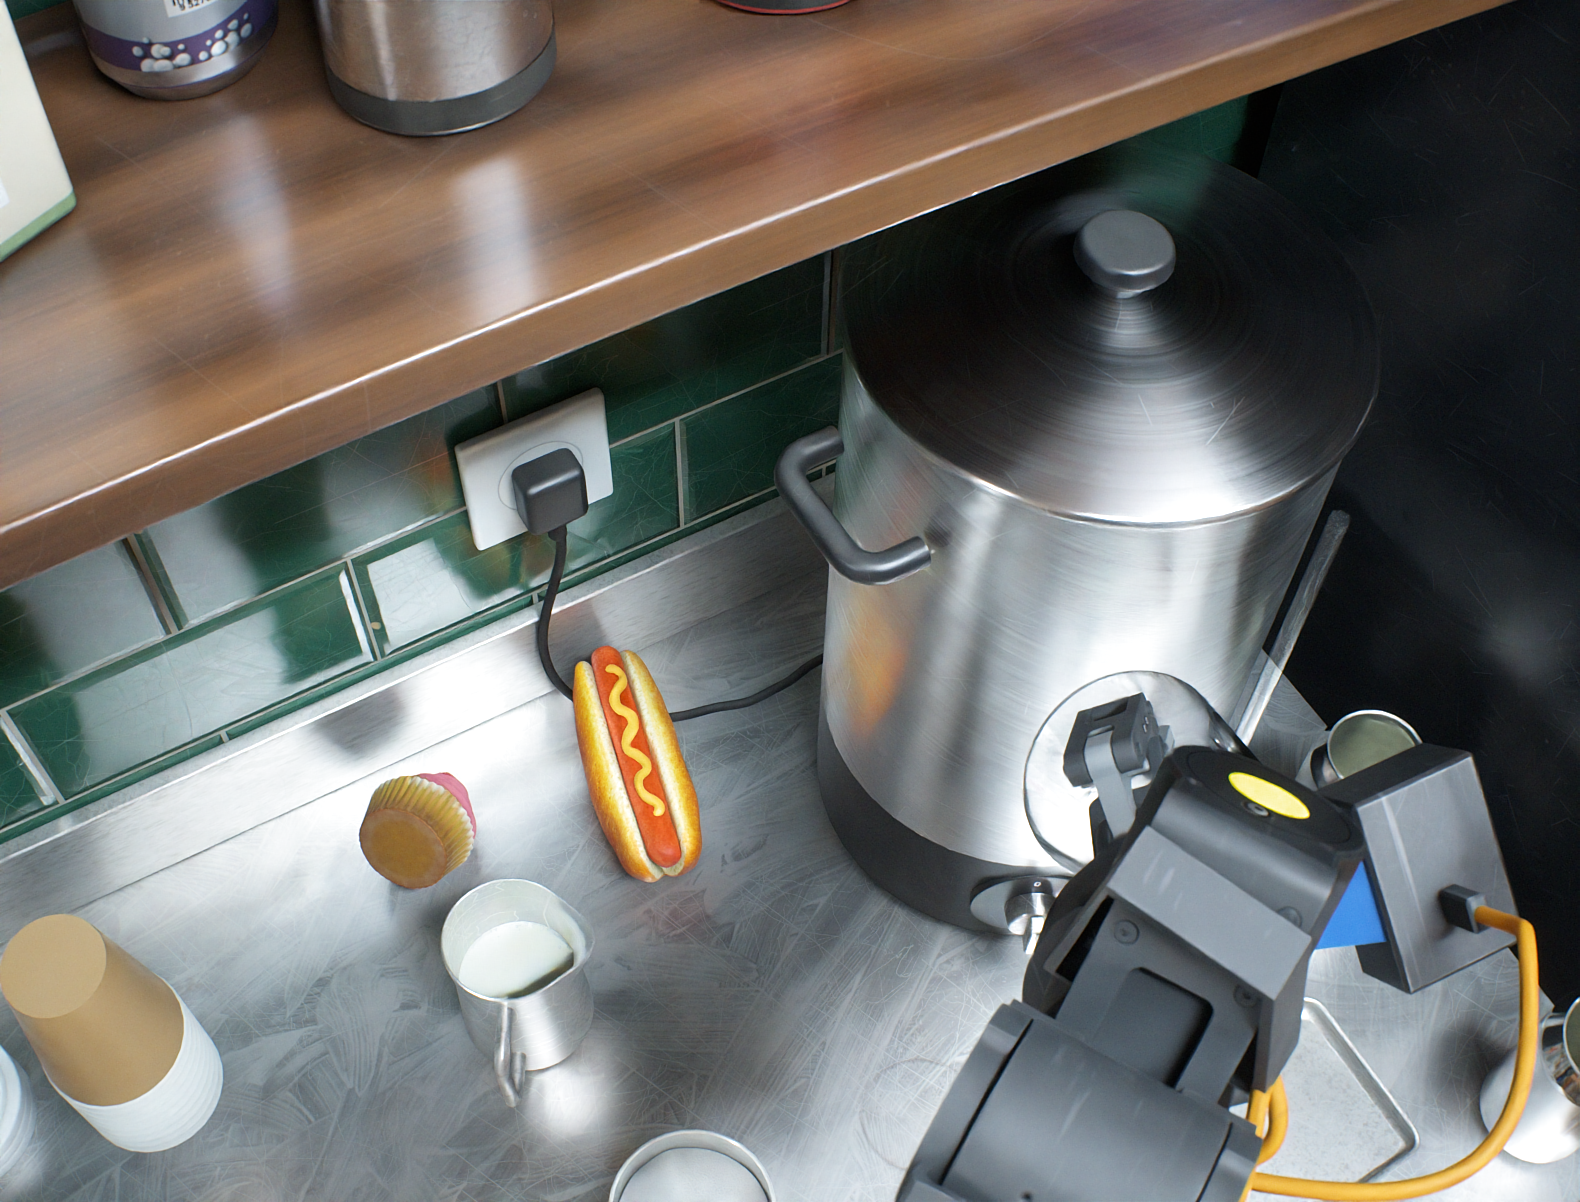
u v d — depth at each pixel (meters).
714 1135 0.856
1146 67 0.557
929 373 0.690
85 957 0.794
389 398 0.487
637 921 0.989
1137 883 0.403
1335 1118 0.914
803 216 0.518
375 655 0.986
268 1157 0.906
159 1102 0.865
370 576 0.928
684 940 0.983
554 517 0.912
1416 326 0.938
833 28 0.567
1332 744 0.978
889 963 0.974
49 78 0.558
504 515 0.929
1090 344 0.687
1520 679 0.978
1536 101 0.787
